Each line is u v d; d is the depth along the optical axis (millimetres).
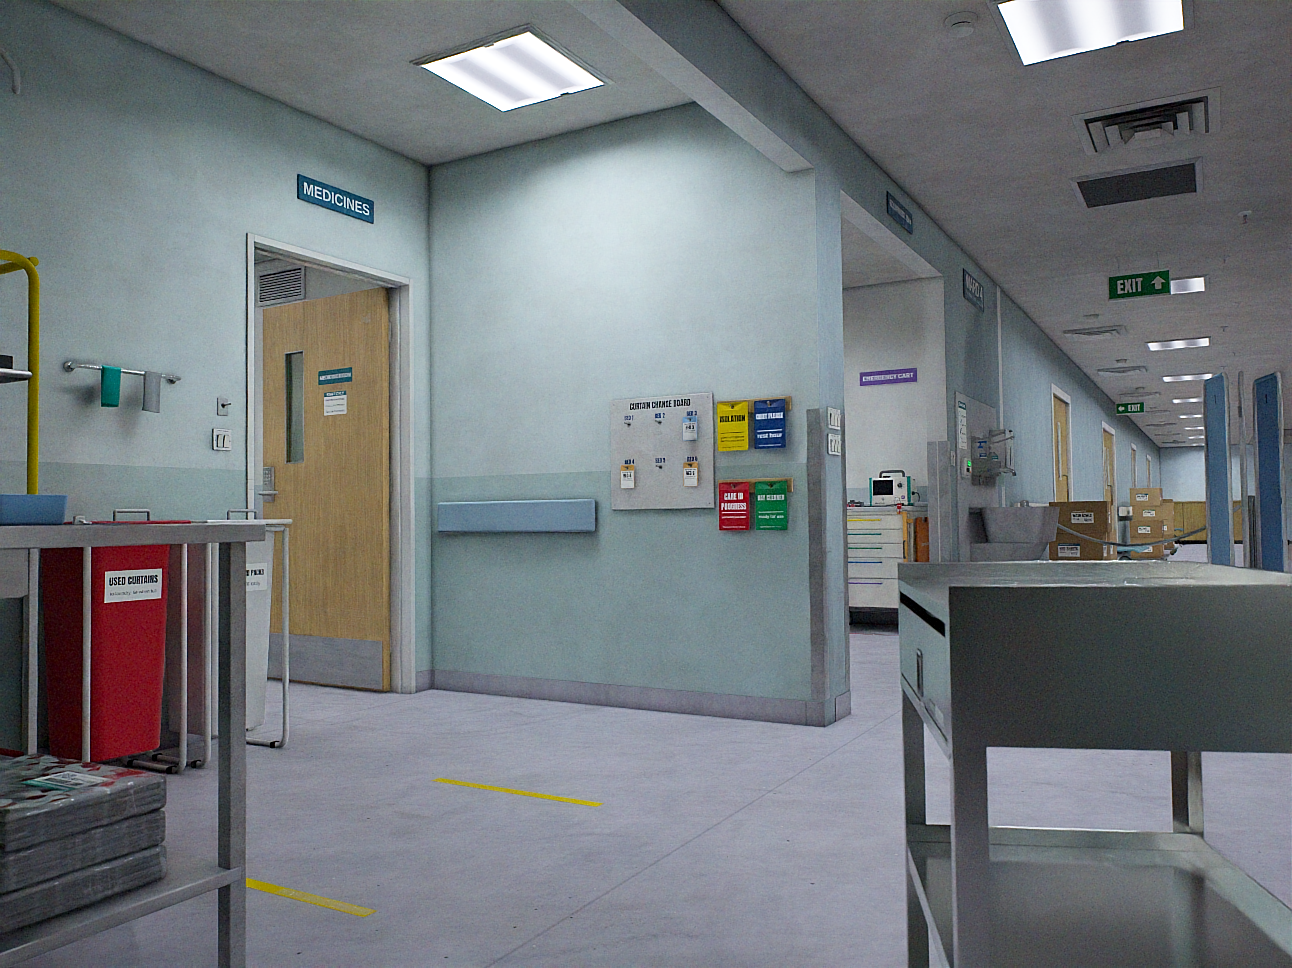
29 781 1762
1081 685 976
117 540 1647
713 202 4387
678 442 4431
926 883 1306
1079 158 4883
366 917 2182
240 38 3815
